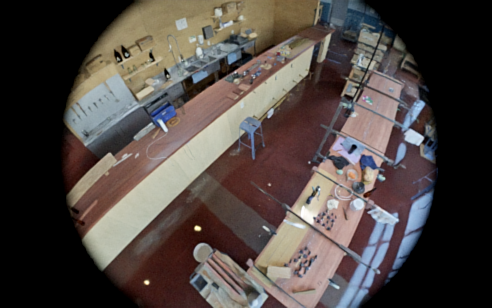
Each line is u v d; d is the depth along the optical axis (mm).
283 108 4329
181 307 2049
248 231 2664
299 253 1544
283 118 4115
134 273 2300
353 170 1970
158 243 2584
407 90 4738
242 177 3230
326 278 1398
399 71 5451
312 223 1700
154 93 3479
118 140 3235
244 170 3318
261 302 1455
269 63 3598
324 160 2093
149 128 2529
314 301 1295
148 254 2481
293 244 1593
